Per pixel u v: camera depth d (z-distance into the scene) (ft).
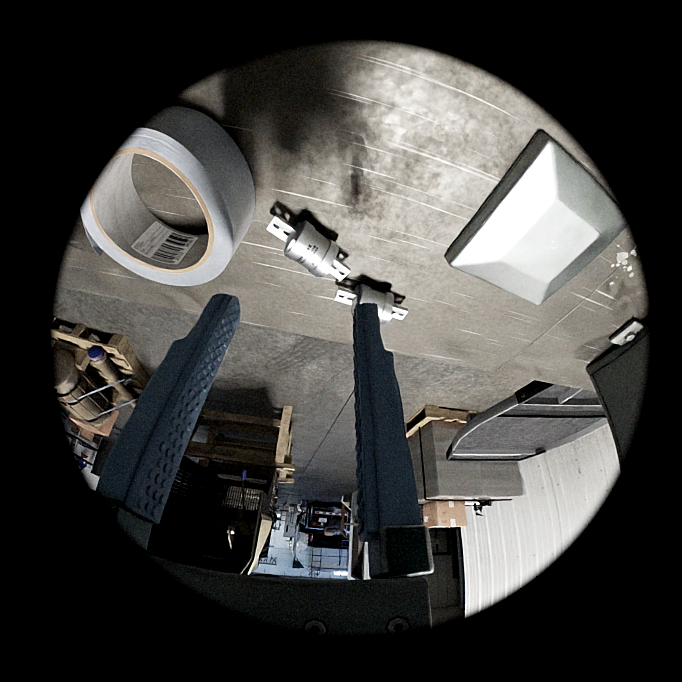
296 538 50.411
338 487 23.800
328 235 0.642
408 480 0.226
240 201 0.491
